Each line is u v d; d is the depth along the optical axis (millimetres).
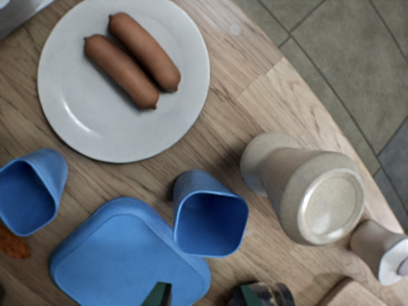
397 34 1373
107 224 336
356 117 1422
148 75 327
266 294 362
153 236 349
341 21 1300
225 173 375
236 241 292
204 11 328
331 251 437
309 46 1298
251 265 413
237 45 344
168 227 368
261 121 369
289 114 374
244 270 413
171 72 306
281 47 1278
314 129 385
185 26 315
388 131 1483
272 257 417
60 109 311
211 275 405
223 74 349
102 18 301
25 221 264
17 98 308
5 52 292
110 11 300
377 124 1458
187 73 331
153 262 357
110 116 328
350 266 455
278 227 407
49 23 297
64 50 299
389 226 454
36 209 288
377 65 1386
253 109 364
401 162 1550
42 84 297
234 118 362
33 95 311
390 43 1375
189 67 329
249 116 365
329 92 1365
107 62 291
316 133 387
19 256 336
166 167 360
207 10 329
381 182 1546
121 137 334
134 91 303
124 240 344
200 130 358
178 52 326
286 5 1238
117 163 348
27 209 281
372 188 427
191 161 364
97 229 334
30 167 323
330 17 1286
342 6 1284
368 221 432
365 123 1440
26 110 313
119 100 326
